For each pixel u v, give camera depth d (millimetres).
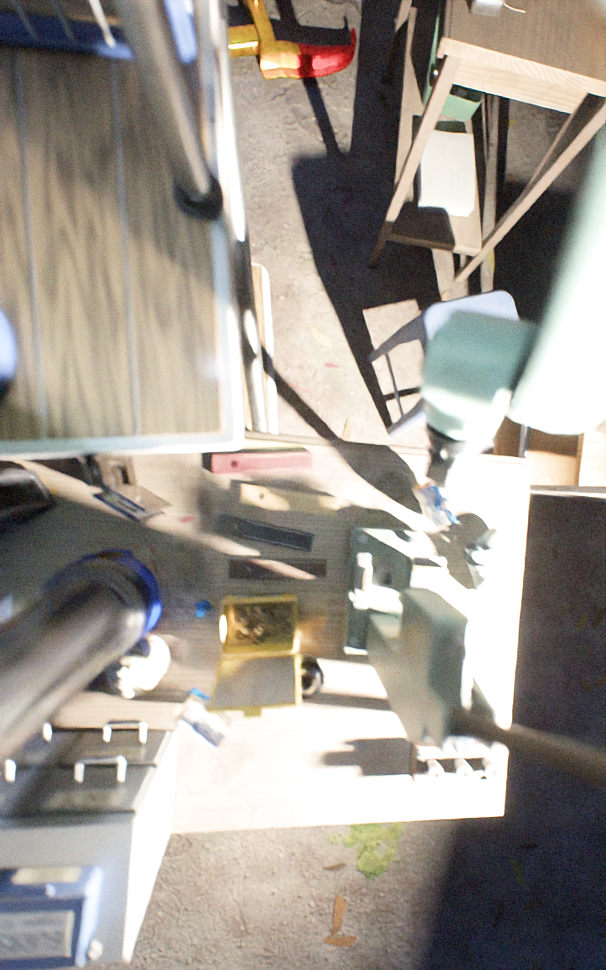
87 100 335
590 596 1522
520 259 1452
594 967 1553
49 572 474
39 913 325
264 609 509
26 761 425
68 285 335
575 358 169
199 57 348
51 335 334
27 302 330
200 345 353
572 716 1519
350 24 1338
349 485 530
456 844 1452
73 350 337
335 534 528
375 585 522
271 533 511
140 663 448
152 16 205
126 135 340
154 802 420
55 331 334
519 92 763
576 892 1535
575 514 1505
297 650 523
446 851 1446
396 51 1261
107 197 339
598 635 1530
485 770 528
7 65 325
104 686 486
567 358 172
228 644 505
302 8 1313
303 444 519
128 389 344
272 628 501
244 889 1333
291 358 1327
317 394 1343
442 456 370
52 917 327
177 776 502
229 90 517
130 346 344
